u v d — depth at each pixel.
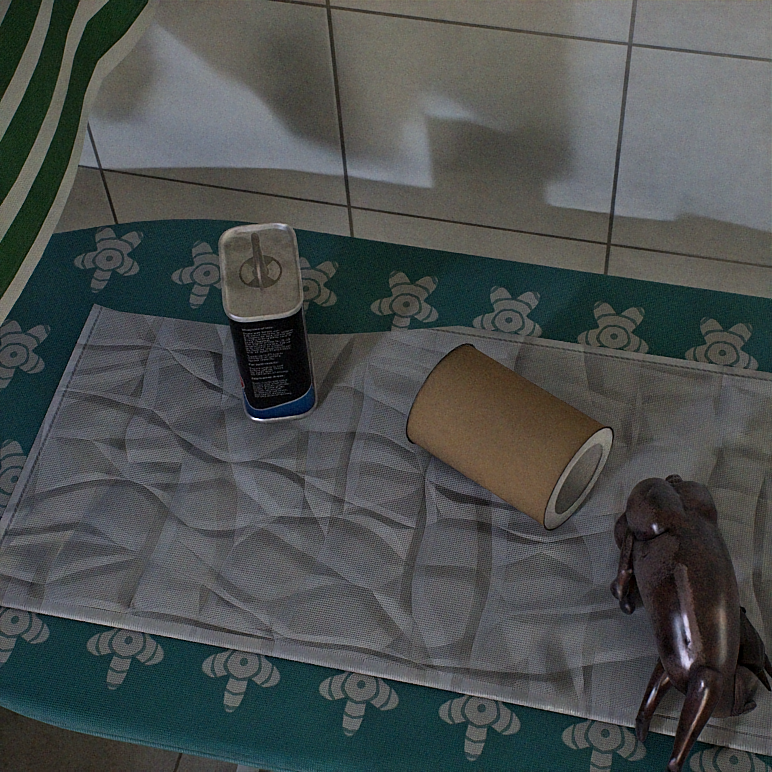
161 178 1.261
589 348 1.054
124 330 1.078
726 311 1.069
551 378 1.041
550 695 0.914
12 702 0.935
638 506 0.893
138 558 0.976
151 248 1.120
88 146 1.249
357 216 1.244
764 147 1.089
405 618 0.945
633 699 0.911
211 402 1.040
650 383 1.035
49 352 1.071
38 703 0.931
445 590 0.955
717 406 1.022
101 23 0.902
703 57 1.037
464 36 1.067
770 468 0.994
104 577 0.970
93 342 1.073
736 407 1.021
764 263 1.184
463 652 0.931
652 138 1.105
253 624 0.947
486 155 1.155
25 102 0.799
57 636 0.953
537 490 0.928
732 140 1.090
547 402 0.948
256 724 0.916
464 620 0.943
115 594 0.963
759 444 1.004
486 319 1.072
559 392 1.034
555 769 0.894
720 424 1.014
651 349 1.052
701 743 0.898
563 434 0.929
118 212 1.310
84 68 0.894
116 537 0.986
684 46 1.033
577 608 0.945
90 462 1.018
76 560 0.977
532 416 0.937
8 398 1.050
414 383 1.043
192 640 0.944
